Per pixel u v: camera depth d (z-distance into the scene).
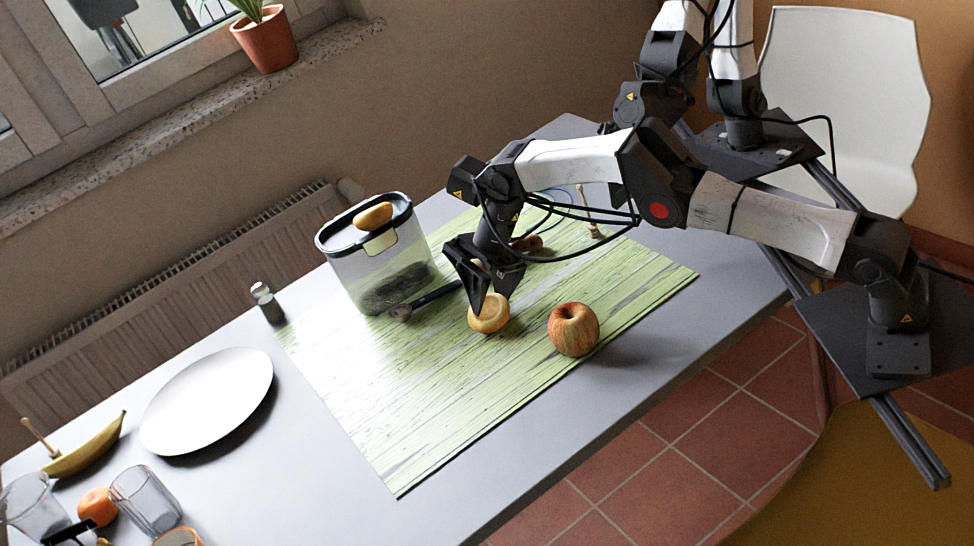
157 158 1.958
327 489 1.191
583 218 1.158
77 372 1.943
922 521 1.170
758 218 1.034
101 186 1.916
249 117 2.037
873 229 0.993
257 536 1.163
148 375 1.582
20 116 1.876
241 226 2.091
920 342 1.009
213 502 1.246
